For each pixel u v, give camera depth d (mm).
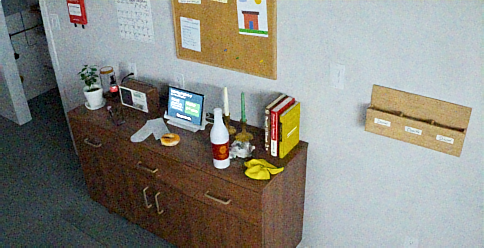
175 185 2121
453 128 1614
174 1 2150
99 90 2439
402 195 1903
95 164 2526
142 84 2427
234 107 2263
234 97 2231
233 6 1958
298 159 2032
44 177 3274
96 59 2794
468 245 1805
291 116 1930
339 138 1969
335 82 1833
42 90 4719
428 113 1651
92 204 2975
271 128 1923
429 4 1466
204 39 2152
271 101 2103
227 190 1903
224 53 2118
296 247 2465
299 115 2006
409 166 1817
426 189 1815
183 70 2358
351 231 2181
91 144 2371
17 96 3951
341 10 1681
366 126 1789
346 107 1874
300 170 2094
